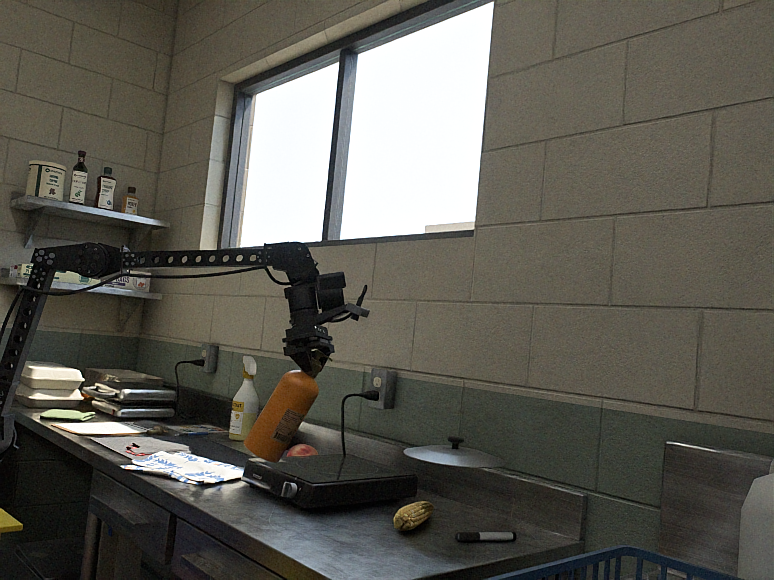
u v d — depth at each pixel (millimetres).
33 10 3088
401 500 1711
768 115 1313
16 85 3046
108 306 3324
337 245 2422
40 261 1306
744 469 1232
